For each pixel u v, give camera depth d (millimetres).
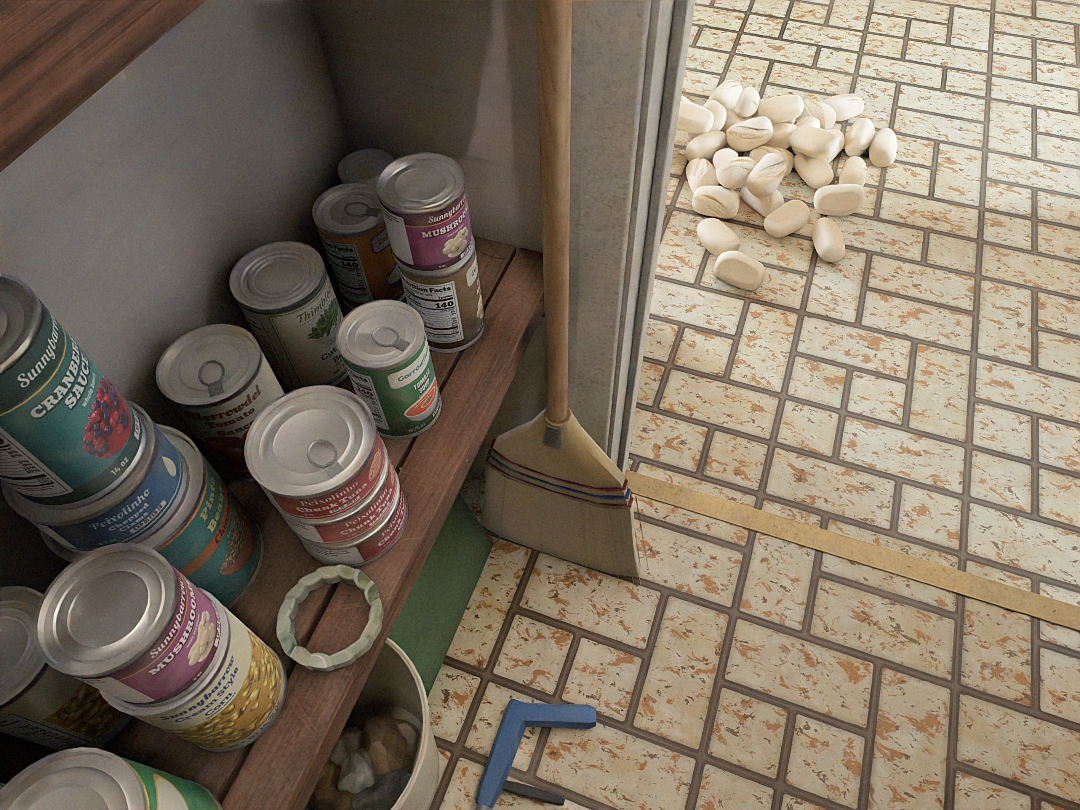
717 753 977
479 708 1014
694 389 1305
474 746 988
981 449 1226
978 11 1975
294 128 646
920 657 1041
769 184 1474
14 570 495
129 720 514
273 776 493
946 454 1222
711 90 1801
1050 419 1256
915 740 981
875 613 1077
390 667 874
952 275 1445
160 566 389
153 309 548
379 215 653
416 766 729
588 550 1067
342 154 728
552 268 629
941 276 1444
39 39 187
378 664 886
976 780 953
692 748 981
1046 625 1062
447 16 587
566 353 733
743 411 1277
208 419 541
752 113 1641
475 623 1080
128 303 524
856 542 1136
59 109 198
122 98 473
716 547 1139
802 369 1325
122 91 472
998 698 1008
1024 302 1403
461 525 1056
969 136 1683
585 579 1114
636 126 599
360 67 657
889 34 1922
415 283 621
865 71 1832
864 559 1120
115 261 503
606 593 1102
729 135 1607
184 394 535
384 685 950
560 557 1128
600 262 728
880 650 1047
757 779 959
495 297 729
